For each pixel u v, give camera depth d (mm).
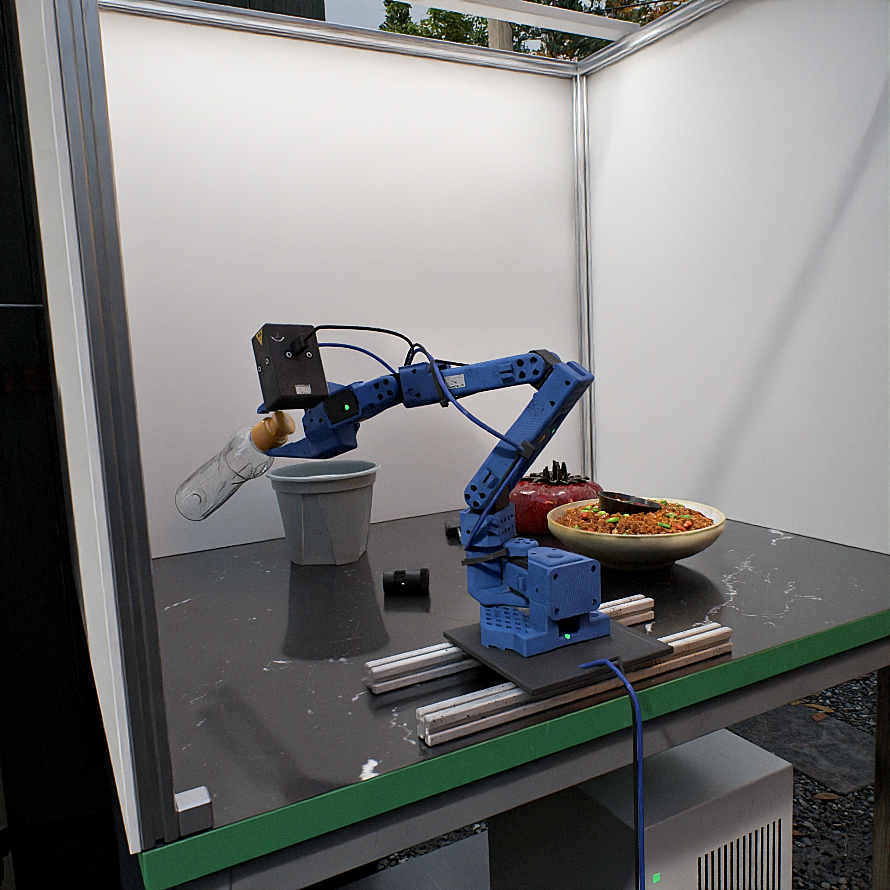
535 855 991
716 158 1084
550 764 576
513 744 545
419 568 954
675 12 1097
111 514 407
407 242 1196
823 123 938
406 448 1227
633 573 894
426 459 1246
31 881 1304
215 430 1084
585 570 612
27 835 1292
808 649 692
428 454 1246
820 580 838
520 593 657
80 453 474
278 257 1104
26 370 1215
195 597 881
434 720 527
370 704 596
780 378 1028
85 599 664
